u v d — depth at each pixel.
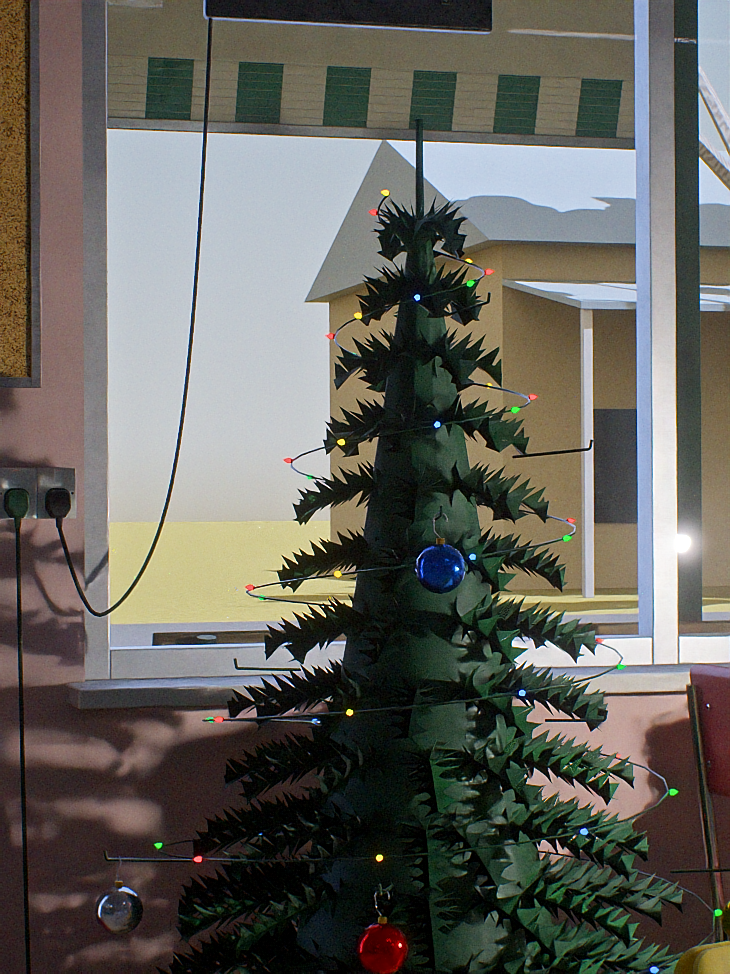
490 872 2.699
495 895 2.787
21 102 3.369
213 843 2.912
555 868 2.995
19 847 3.371
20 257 3.366
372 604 2.904
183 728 3.441
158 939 3.427
